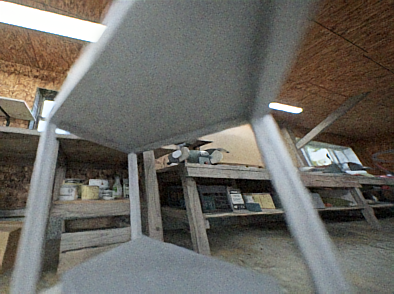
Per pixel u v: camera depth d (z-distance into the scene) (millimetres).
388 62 1387
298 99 1956
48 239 920
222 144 1882
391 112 2257
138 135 562
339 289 245
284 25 165
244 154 1942
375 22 1060
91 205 664
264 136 358
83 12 1015
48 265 606
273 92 277
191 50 219
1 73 1346
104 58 208
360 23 1067
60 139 683
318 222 274
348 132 3031
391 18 1035
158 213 705
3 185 1049
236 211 954
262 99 298
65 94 289
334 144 2927
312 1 144
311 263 271
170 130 513
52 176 622
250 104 343
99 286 248
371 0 939
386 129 2870
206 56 229
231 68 251
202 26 187
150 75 267
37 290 456
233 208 1000
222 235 1031
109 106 368
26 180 1103
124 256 360
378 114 2318
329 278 257
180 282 260
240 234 1058
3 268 544
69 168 1228
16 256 616
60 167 1171
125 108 376
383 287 483
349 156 3121
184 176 833
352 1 944
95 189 719
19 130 612
